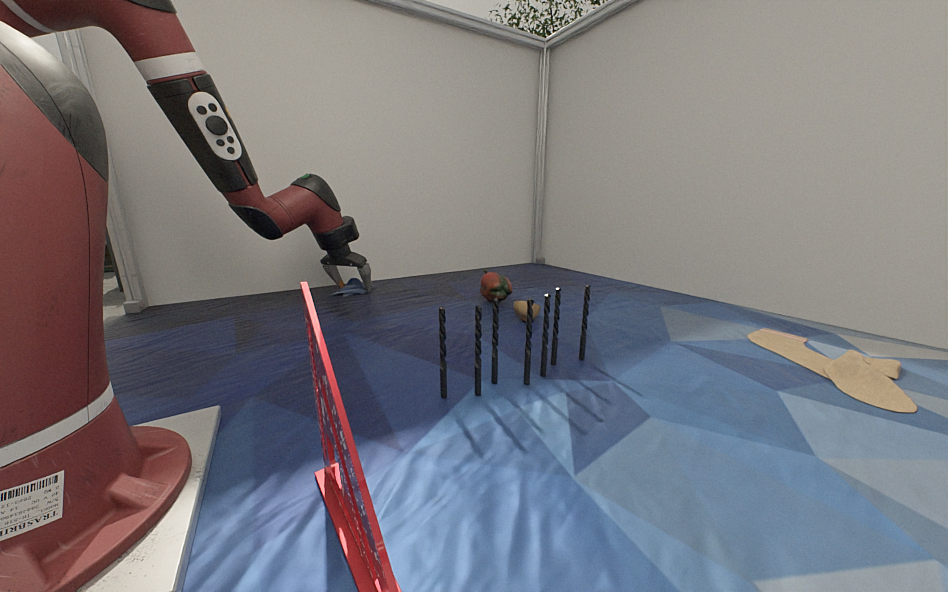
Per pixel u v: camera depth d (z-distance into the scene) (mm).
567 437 361
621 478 307
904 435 362
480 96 1162
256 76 849
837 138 649
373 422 387
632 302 853
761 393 443
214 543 250
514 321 719
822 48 651
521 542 249
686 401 426
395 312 782
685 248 914
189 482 288
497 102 1199
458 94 1121
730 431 370
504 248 1352
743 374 492
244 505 281
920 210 576
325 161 966
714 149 827
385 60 989
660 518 268
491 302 858
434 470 317
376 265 1106
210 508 278
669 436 362
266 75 858
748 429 373
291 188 744
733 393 443
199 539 253
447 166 1156
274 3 836
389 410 410
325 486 294
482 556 240
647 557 238
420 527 261
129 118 753
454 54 1086
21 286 203
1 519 200
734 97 779
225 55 811
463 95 1130
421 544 248
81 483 232
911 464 322
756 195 767
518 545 247
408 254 1153
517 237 1373
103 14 467
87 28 696
